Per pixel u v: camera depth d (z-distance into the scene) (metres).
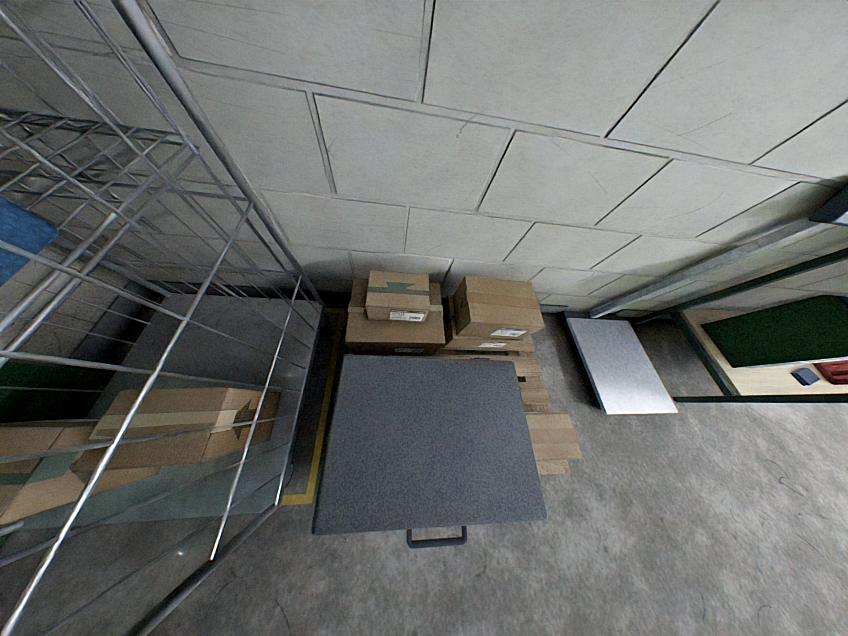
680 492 0.950
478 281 0.797
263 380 0.780
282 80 0.372
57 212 0.621
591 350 1.147
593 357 1.127
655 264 0.881
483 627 0.678
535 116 0.420
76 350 0.795
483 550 0.765
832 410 1.291
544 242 0.754
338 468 0.481
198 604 0.621
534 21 0.315
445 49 0.339
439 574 0.720
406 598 0.684
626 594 0.764
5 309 0.648
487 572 0.739
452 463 0.517
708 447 1.068
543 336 1.244
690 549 0.855
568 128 0.439
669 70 0.362
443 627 0.666
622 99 0.397
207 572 0.386
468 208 0.619
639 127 0.438
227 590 0.640
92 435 0.433
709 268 0.821
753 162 0.506
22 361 0.683
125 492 0.596
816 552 0.915
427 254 0.811
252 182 0.541
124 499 0.590
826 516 0.992
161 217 0.640
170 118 0.293
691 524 0.897
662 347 1.334
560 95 0.391
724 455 1.060
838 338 0.788
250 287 1.019
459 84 0.377
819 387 1.050
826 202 0.570
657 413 1.116
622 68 0.360
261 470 0.660
